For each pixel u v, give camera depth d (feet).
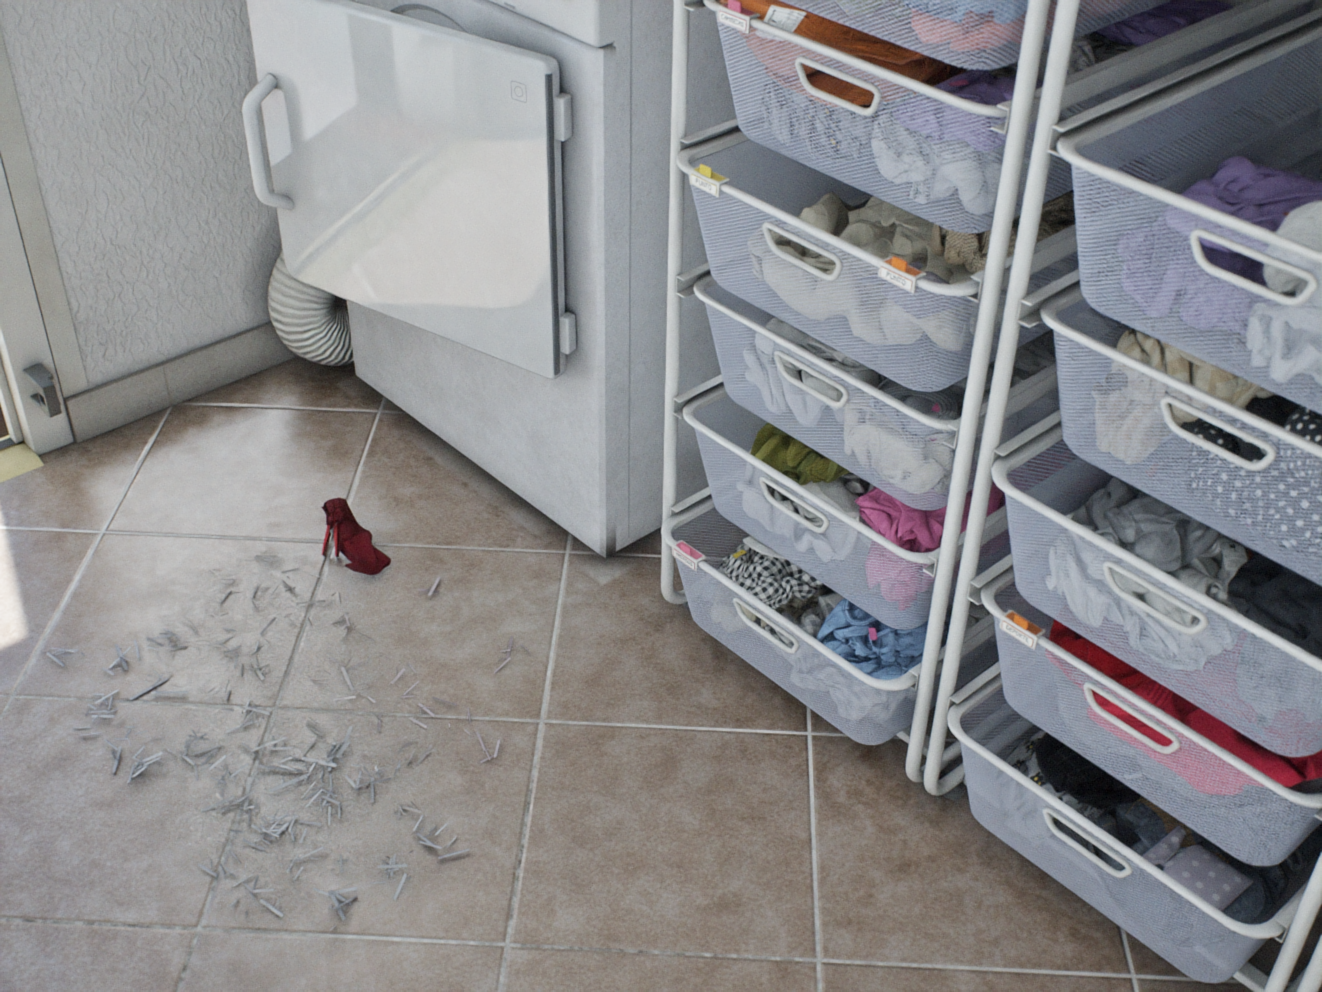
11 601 6.496
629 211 5.811
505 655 6.285
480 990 5.012
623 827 5.571
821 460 5.712
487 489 7.186
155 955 5.097
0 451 7.309
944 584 5.045
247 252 7.625
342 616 6.440
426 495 7.141
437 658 6.264
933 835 5.567
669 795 5.697
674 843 5.516
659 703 6.080
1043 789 4.968
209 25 6.933
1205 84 4.365
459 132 5.811
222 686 6.113
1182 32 4.577
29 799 5.626
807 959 5.131
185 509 7.024
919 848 5.518
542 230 5.822
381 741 5.889
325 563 6.734
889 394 5.213
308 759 5.783
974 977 5.086
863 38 4.733
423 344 7.149
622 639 6.375
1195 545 4.599
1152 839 5.128
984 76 4.850
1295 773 4.645
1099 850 5.200
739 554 6.083
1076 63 4.855
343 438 7.496
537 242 5.869
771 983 5.053
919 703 5.381
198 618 6.432
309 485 7.186
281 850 5.459
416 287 6.395
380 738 5.902
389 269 6.434
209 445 7.429
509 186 5.805
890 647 5.674
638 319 6.132
